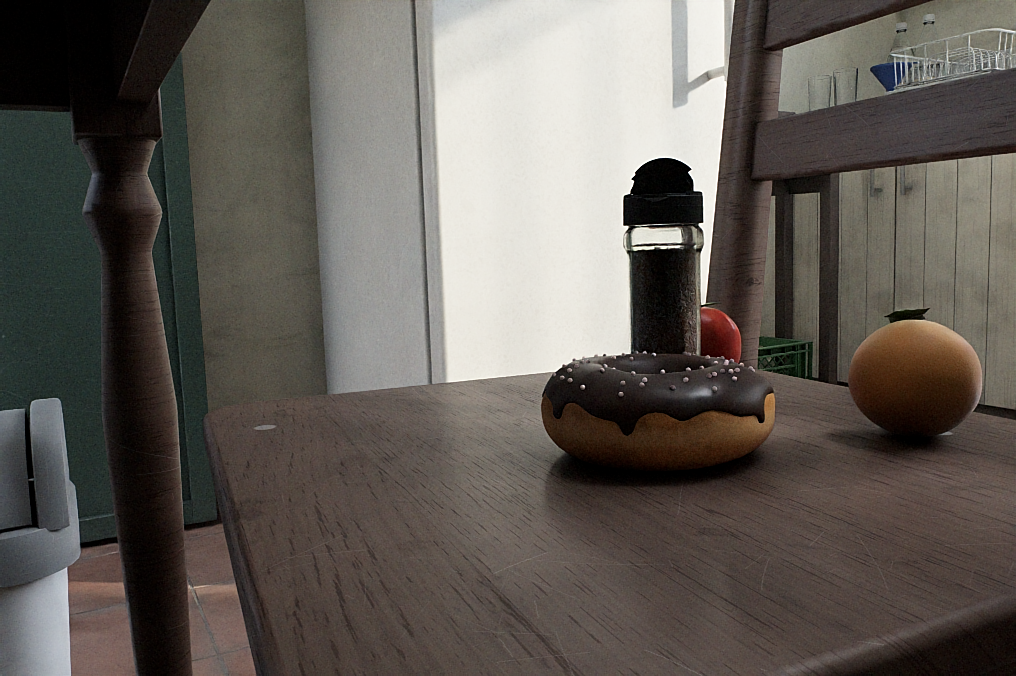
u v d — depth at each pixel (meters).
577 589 0.229
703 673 0.182
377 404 0.506
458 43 1.203
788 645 0.193
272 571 0.249
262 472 0.360
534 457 0.370
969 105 0.451
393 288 1.387
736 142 0.628
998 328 1.975
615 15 1.336
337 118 1.576
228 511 0.312
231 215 1.724
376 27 1.355
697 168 1.449
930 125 0.474
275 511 0.306
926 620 0.203
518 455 0.374
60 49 0.483
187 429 1.569
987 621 0.207
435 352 1.253
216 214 1.709
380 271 1.436
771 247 2.517
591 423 0.332
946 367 0.352
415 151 1.256
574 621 0.210
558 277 1.324
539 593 0.227
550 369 1.331
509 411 0.471
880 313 2.263
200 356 1.569
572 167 1.319
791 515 0.282
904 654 0.194
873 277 2.273
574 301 1.343
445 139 1.206
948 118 0.463
